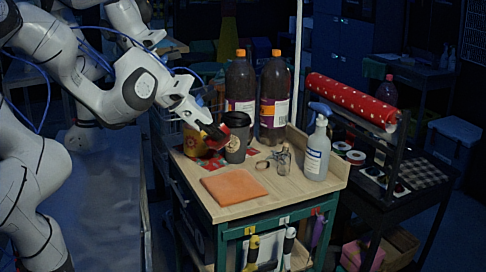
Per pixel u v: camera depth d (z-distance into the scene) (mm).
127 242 978
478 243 1778
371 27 3166
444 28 2786
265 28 5176
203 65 2936
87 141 1470
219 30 4948
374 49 3222
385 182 1233
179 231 1429
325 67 3954
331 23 3723
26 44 722
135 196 1199
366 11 3192
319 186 1047
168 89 937
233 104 1220
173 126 3676
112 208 1130
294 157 1222
